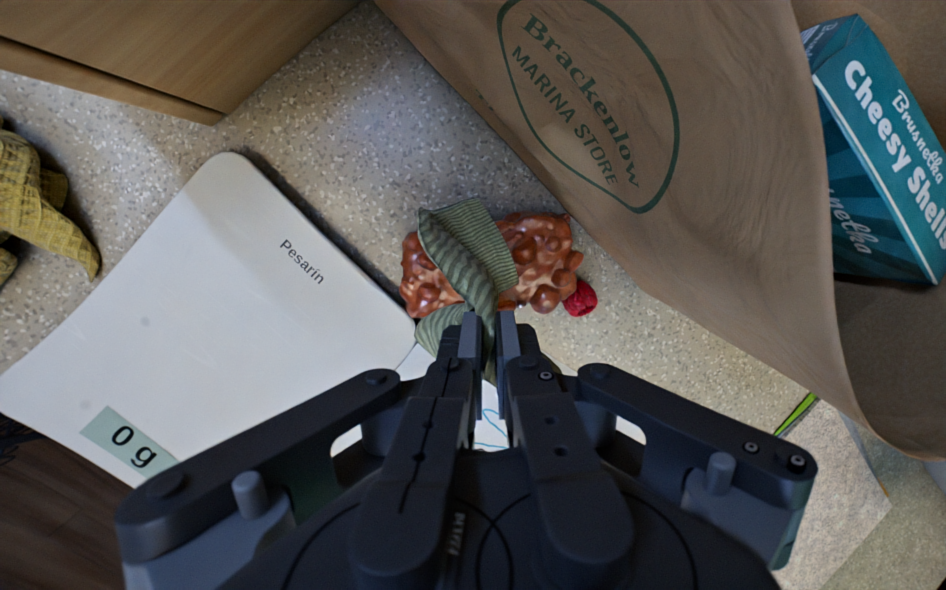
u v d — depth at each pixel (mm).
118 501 991
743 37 75
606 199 175
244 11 165
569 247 240
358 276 229
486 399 264
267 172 233
